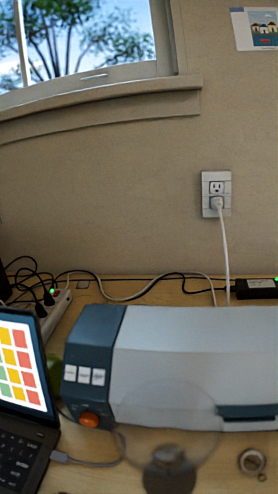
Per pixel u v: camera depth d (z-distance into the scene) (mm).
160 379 325
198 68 519
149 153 636
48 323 588
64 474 307
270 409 272
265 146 568
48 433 364
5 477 287
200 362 323
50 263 857
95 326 398
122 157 654
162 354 338
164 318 397
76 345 367
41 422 376
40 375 355
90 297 719
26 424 378
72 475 306
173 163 636
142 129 611
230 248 707
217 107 552
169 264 769
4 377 376
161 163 642
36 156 695
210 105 553
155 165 647
